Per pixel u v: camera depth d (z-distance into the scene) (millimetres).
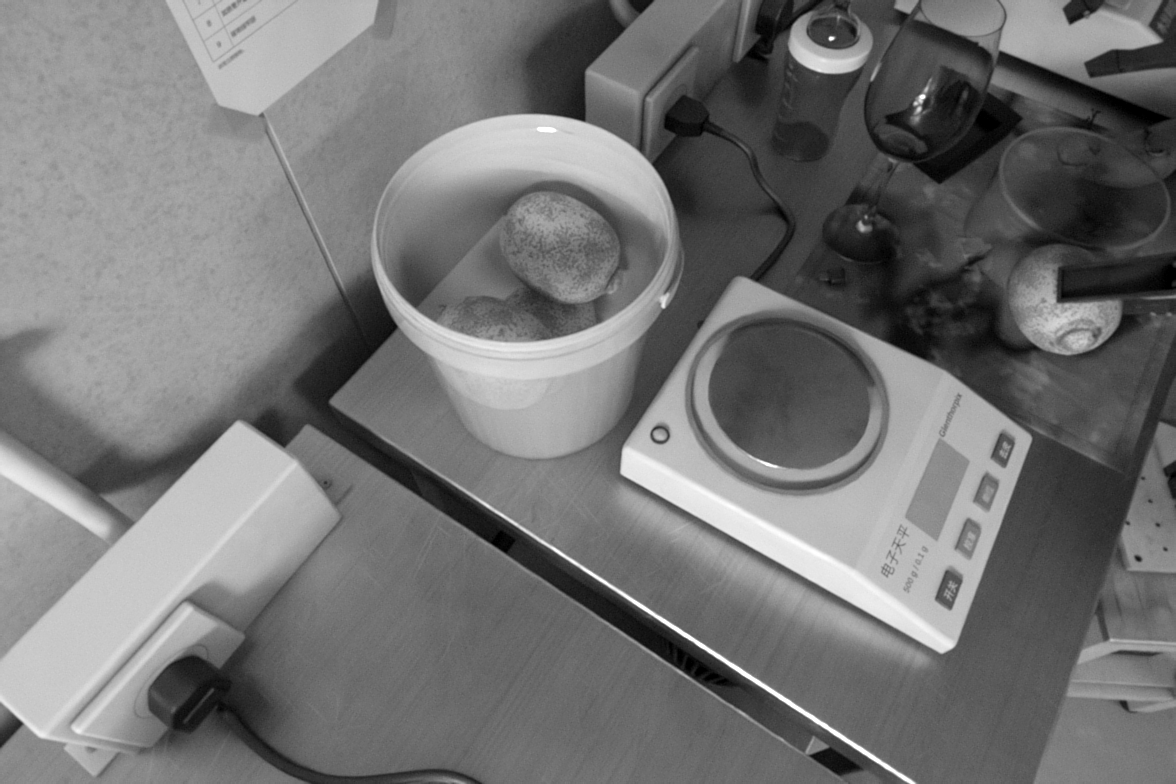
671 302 688
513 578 567
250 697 527
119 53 403
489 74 690
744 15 779
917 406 572
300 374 669
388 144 620
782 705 536
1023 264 602
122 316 484
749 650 543
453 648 543
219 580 489
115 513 525
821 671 536
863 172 766
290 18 481
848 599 544
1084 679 1172
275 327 612
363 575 568
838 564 515
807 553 523
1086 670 1178
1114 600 908
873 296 691
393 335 670
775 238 724
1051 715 523
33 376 452
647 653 542
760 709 1103
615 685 531
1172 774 1243
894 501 538
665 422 565
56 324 448
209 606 493
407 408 636
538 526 587
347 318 687
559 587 1187
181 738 514
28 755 509
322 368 692
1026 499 598
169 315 516
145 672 454
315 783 491
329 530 580
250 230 540
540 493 600
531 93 765
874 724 520
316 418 723
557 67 782
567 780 503
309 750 511
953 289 695
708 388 565
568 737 515
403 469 934
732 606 558
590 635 548
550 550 582
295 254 590
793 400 560
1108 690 1177
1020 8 799
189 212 489
